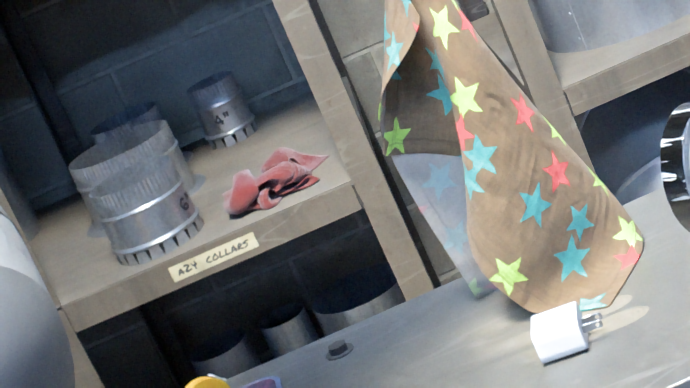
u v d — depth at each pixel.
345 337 1.258
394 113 1.155
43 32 2.920
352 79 3.082
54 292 2.235
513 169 1.132
